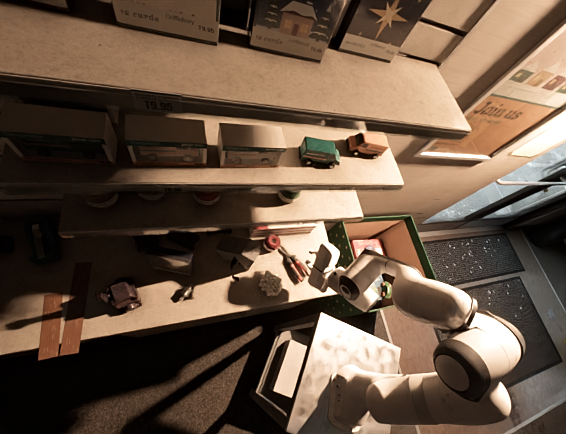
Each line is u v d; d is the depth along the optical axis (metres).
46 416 1.334
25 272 0.867
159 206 0.744
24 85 0.308
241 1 0.461
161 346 1.613
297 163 0.680
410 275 0.692
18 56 0.305
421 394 0.649
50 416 1.339
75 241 0.950
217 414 1.567
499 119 0.994
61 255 0.918
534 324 2.746
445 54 0.651
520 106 0.945
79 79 0.319
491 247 3.025
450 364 0.503
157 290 0.972
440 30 0.589
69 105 0.499
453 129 0.572
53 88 0.318
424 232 2.767
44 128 0.431
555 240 3.153
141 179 0.526
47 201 0.867
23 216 0.917
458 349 0.505
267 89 0.423
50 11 0.346
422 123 0.535
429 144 1.035
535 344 2.635
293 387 1.474
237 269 1.102
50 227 0.898
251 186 0.620
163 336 1.637
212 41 0.418
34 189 0.477
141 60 0.362
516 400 2.298
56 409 1.356
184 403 1.537
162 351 1.604
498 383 0.542
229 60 0.421
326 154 0.664
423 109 0.558
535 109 0.981
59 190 0.493
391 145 1.008
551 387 2.486
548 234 3.163
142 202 0.733
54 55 0.321
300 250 1.237
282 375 1.481
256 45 0.448
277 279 1.085
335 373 1.041
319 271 1.037
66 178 0.481
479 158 1.239
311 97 0.451
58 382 1.399
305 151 0.648
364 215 1.688
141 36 0.380
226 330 1.768
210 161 0.596
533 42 0.695
